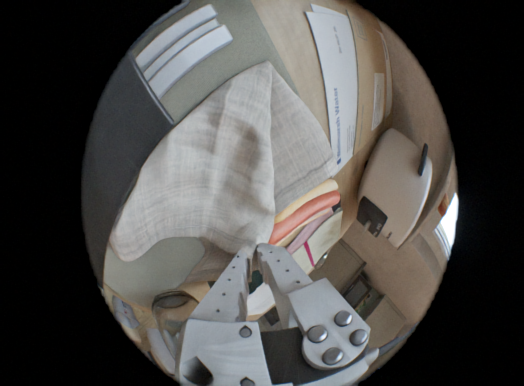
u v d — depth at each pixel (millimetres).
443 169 196
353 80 152
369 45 127
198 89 79
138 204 72
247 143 96
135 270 103
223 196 122
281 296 60
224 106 82
